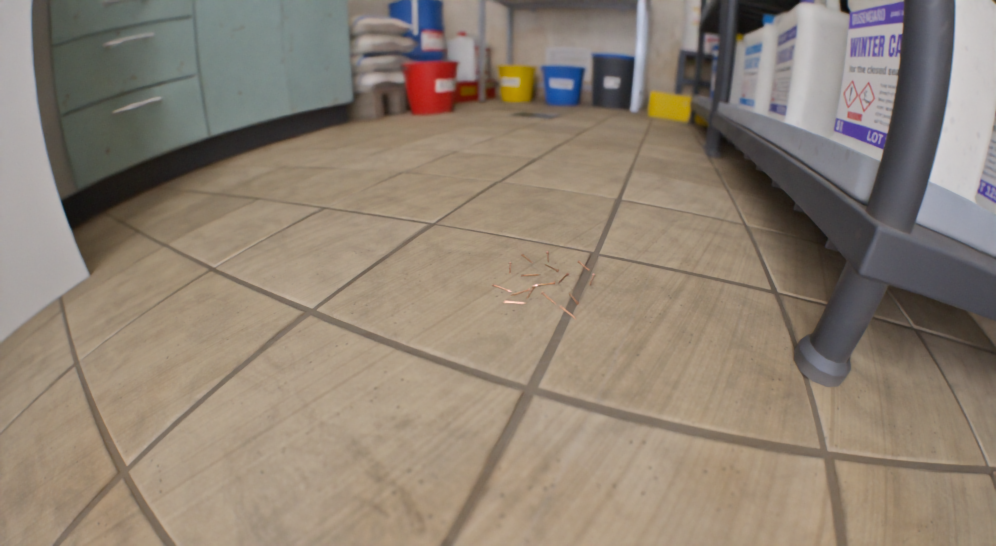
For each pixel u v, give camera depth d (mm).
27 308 229
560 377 237
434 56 2140
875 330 264
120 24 478
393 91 1656
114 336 237
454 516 155
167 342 242
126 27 530
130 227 518
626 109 2128
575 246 403
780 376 227
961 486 104
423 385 228
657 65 2196
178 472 146
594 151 873
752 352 251
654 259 382
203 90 842
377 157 817
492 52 2581
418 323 283
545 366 248
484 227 444
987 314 122
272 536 130
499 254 383
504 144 916
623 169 725
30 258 230
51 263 268
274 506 145
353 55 1532
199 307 290
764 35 568
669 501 157
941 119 104
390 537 142
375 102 1565
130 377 199
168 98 735
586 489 167
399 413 208
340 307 298
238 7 823
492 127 1202
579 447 190
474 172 670
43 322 234
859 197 187
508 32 2400
